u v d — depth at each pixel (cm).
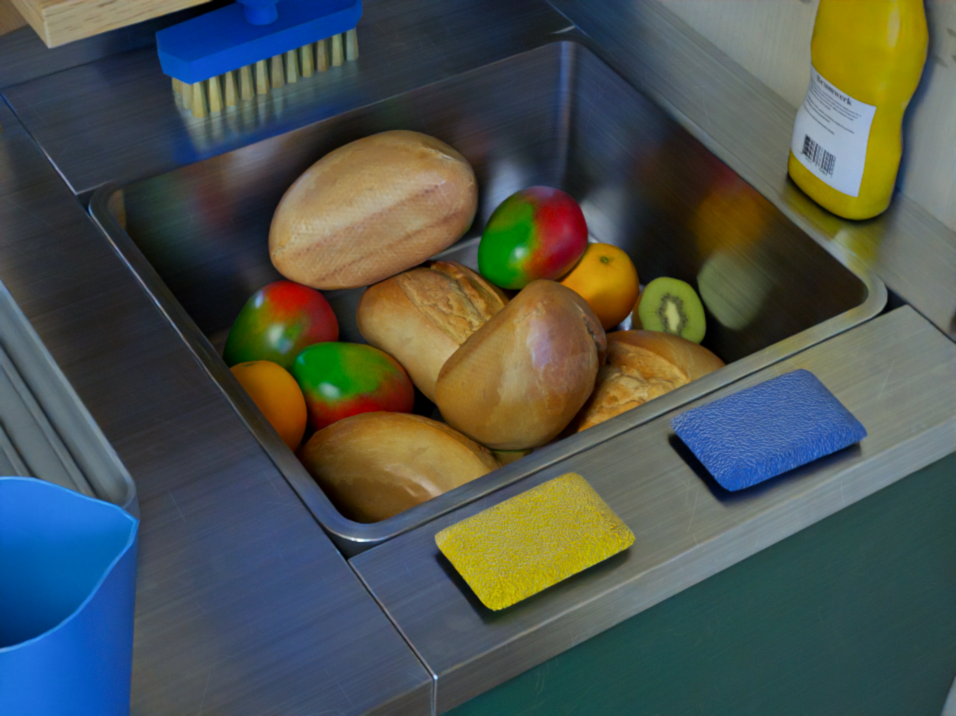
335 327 120.2
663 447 98.0
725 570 98.9
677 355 109.9
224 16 119.9
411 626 88.3
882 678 122.1
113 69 123.3
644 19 130.1
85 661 75.0
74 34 90.6
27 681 73.0
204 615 88.4
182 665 86.1
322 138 120.4
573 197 136.5
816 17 108.3
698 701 107.6
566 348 103.3
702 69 125.5
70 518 78.8
